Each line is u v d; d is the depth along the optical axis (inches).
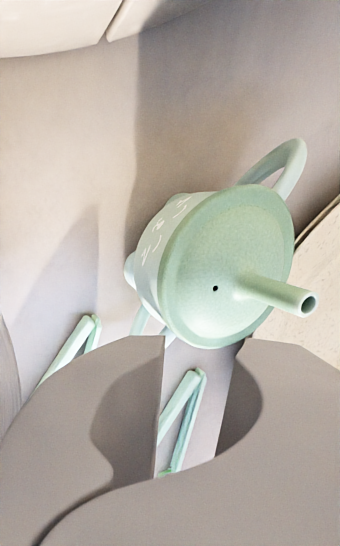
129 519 2.35
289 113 10.32
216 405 15.02
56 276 11.23
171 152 10.04
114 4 7.69
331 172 11.21
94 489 2.56
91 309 11.98
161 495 2.46
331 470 2.45
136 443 4.50
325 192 11.42
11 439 3.02
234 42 9.51
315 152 10.87
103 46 8.97
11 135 9.23
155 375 4.20
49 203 10.12
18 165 9.54
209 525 2.26
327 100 10.45
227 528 2.23
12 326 11.81
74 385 3.53
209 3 9.19
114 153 9.79
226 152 10.32
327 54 10.09
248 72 9.76
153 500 2.43
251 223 8.21
